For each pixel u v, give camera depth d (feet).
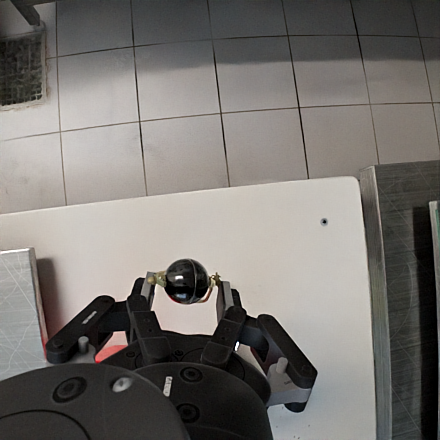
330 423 1.304
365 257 1.317
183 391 0.373
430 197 1.342
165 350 0.522
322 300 1.303
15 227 1.214
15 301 1.105
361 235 1.316
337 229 1.307
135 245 1.249
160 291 1.255
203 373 0.407
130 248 1.248
